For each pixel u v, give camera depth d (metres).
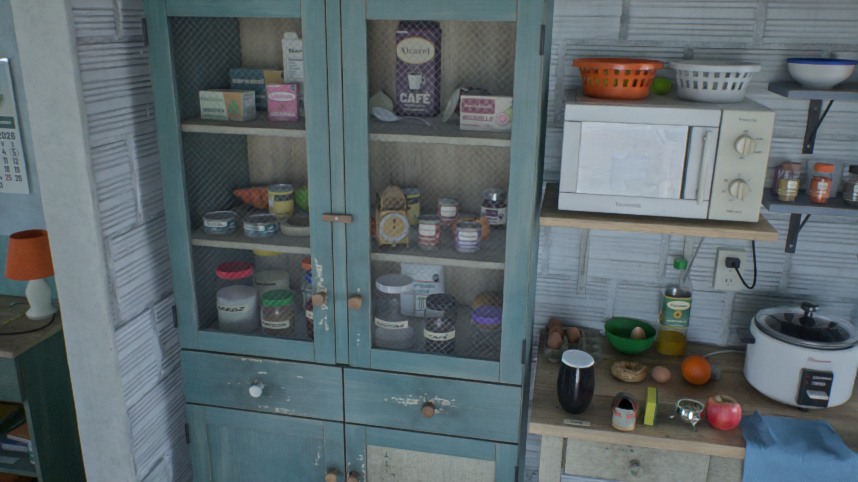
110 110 1.611
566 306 2.085
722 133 1.524
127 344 1.738
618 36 1.844
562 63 1.890
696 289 2.000
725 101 1.599
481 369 1.695
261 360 1.811
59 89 1.490
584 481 2.247
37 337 2.155
